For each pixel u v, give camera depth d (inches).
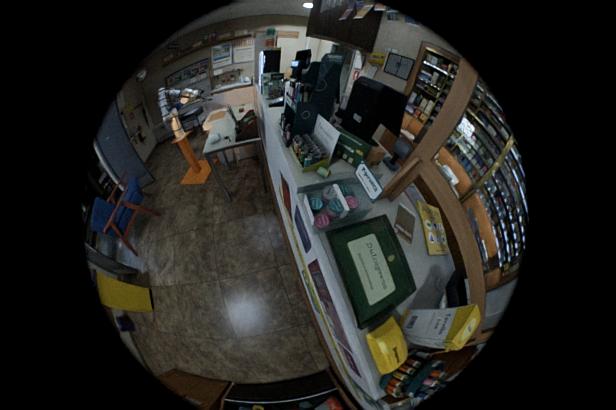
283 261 49.81
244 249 49.88
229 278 43.38
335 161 17.93
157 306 26.69
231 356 26.75
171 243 44.13
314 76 13.61
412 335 6.35
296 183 15.08
